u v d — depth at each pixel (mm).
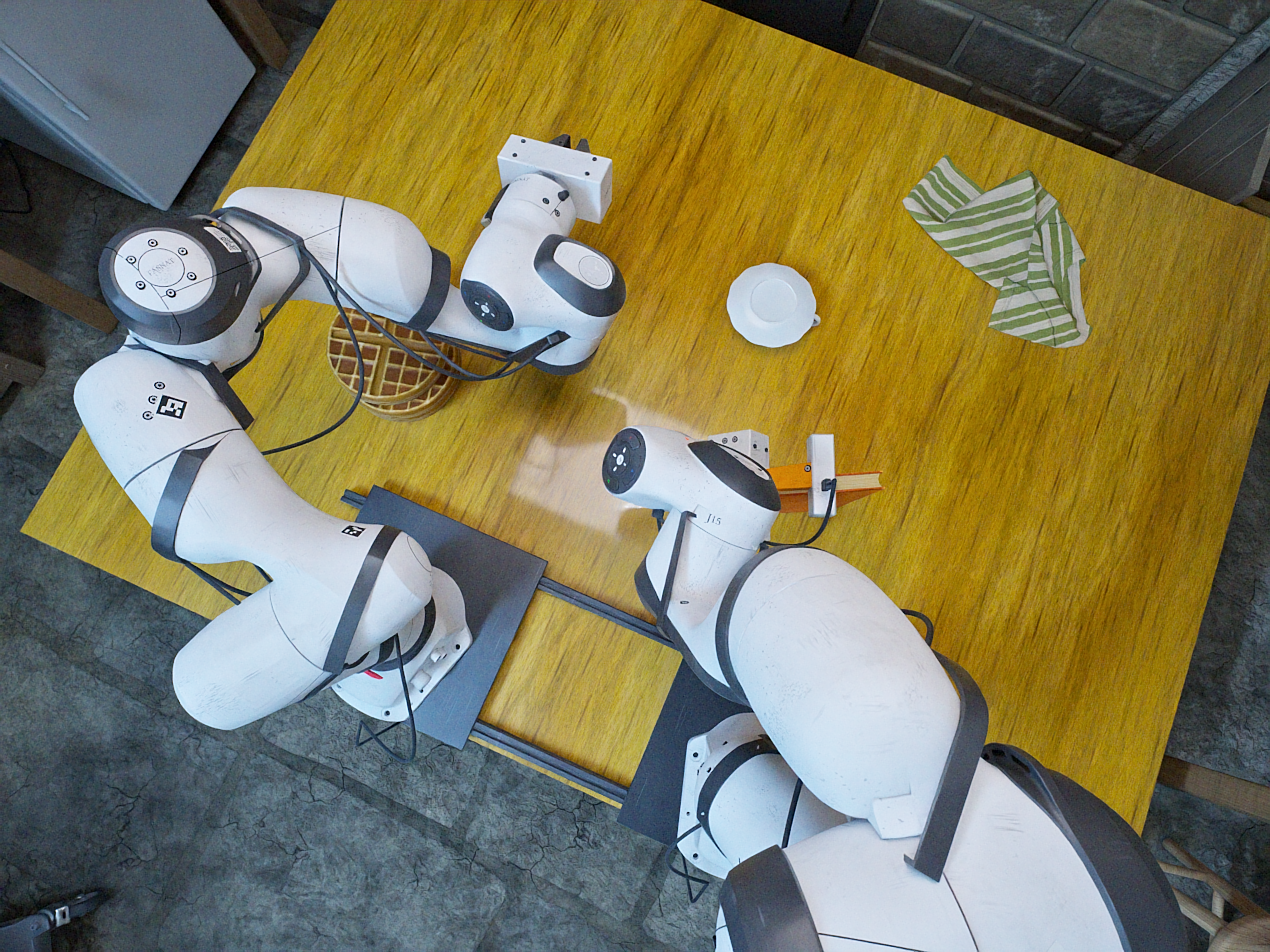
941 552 1045
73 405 1819
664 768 961
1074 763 994
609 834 1652
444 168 1146
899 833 322
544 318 755
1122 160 1862
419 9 1198
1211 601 1767
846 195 1146
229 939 1602
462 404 1076
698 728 971
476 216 1131
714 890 1634
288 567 608
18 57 1351
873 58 1883
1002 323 1108
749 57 1189
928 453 1071
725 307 1109
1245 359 1105
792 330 1048
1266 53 1426
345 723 1688
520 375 1085
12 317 1860
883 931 294
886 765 321
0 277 1524
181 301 556
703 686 981
